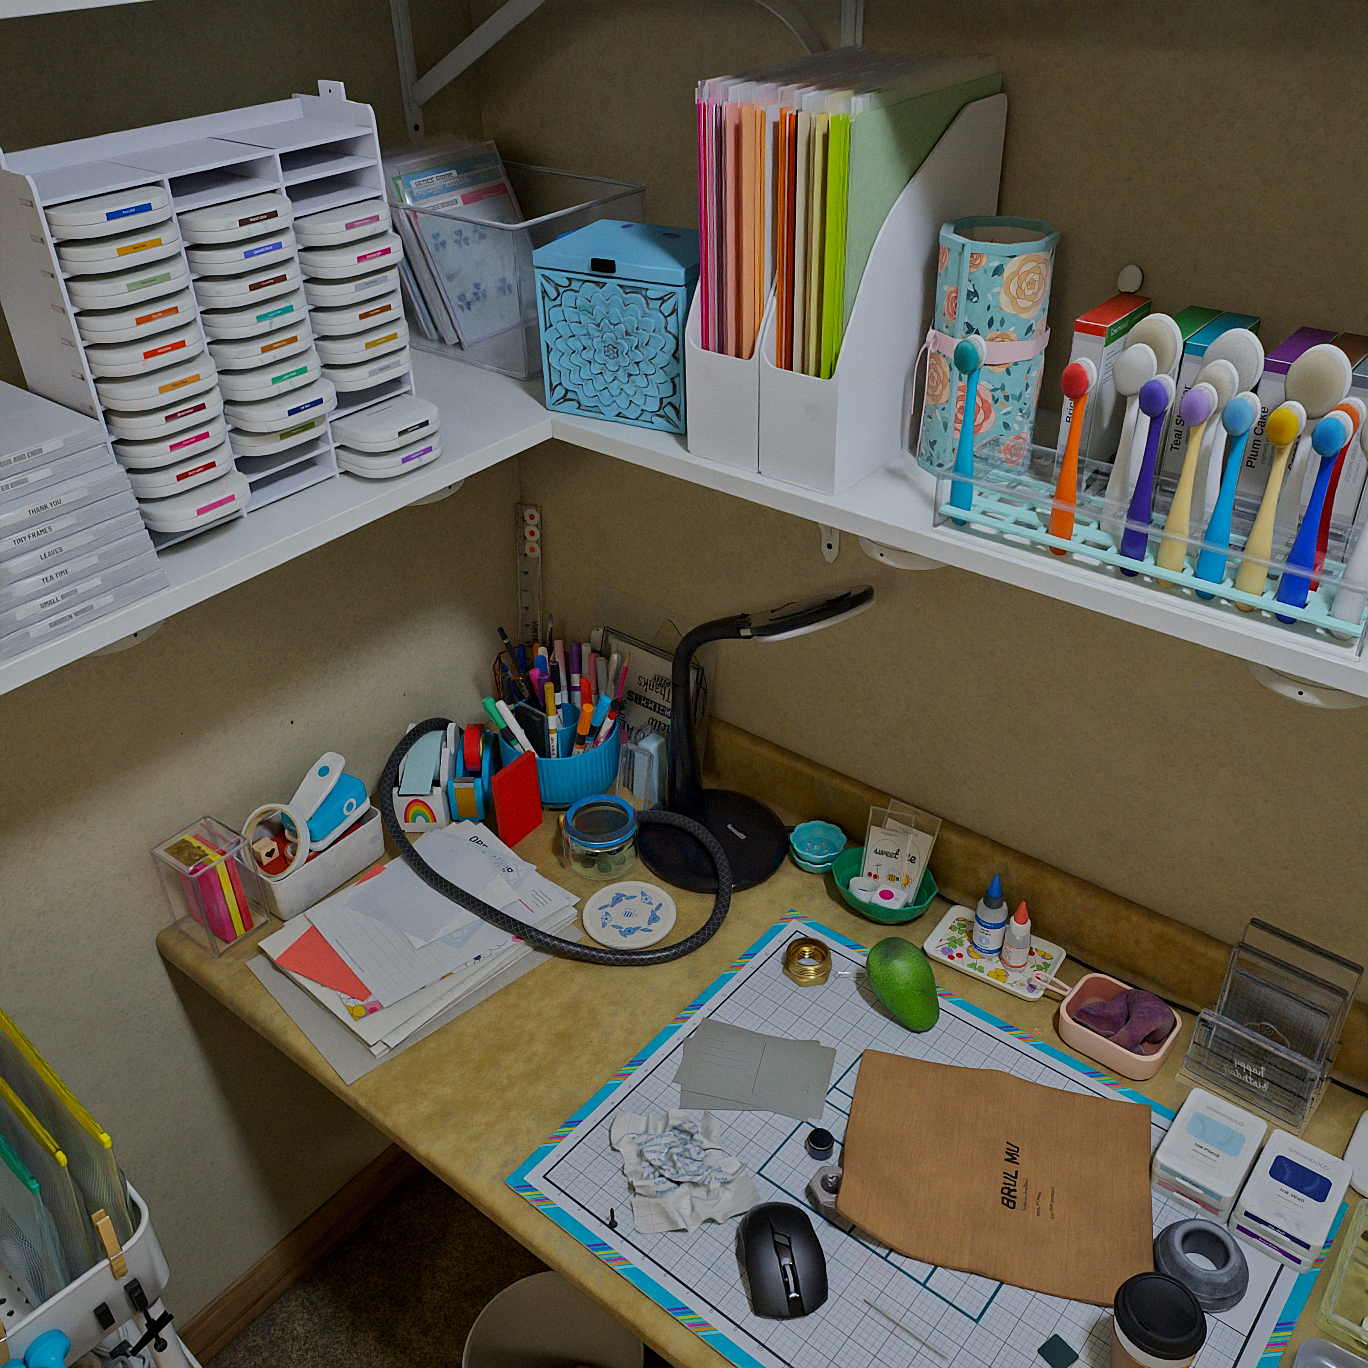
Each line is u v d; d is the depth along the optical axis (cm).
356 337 103.9
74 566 88.6
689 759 155.5
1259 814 122.2
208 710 144.0
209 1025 160.1
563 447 162.3
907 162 96.4
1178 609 87.6
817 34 115.5
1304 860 121.3
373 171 102.8
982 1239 112.1
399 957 141.4
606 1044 133.3
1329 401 80.5
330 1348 180.9
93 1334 106.2
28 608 86.7
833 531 139.5
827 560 142.1
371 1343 181.4
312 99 103.6
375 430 105.7
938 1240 112.7
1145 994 130.1
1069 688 129.6
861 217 94.0
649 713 168.1
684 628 163.0
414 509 158.0
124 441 93.3
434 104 140.5
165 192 87.6
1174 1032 127.6
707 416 108.2
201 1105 163.6
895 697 145.2
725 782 168.1
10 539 85.2
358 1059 132.4
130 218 85.4
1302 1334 105.9
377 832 155.8
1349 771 114.4
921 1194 116.4
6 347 113.9
